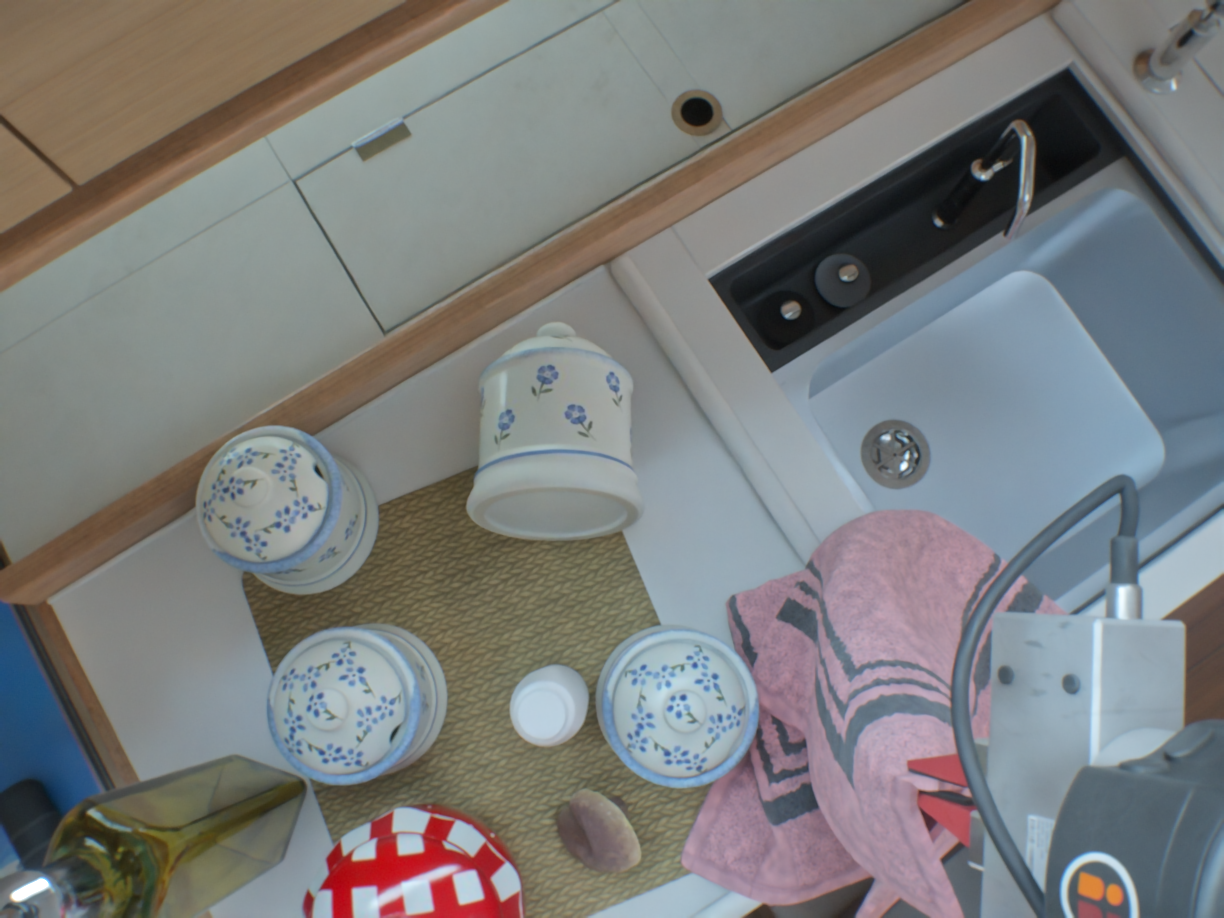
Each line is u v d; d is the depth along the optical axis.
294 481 0.550
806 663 0.592
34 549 0.641
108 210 0.476
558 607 0.634
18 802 0.590
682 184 0.649
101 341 0.668
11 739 0.628
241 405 0.658
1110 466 0.839
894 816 0.387
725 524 0.646
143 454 0.653
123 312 0.672
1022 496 0.835
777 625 0.601
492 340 0.671
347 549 0.610
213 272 0.677
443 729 0.620
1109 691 0.288
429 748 0.618
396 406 0.663
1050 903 0.241
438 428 0.660
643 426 0.659
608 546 0.641
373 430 0.660
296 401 0.623
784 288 0.777
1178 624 0.304
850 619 0.500
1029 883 0.265
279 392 0.660
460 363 0.668
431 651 0.629
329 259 0.678
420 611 0.634
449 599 0.635
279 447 0.559
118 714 0.626
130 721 0.625
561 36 0.709
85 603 0.639
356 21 0.474
